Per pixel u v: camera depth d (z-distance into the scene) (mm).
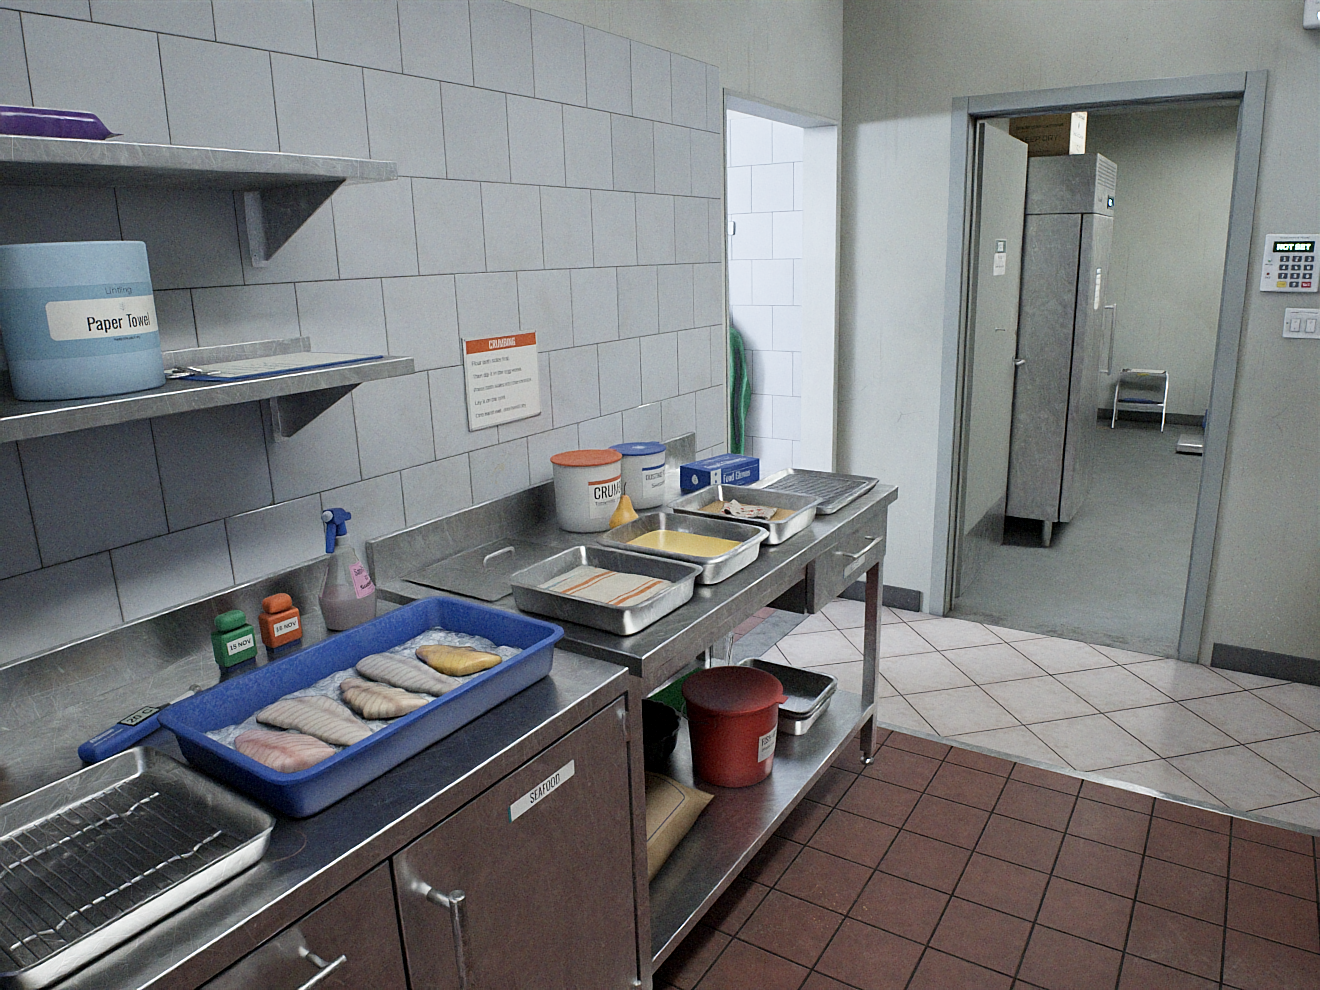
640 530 2078
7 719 1292
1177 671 3307
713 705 2256
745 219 3977
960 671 3377
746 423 4212
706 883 1947
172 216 1439
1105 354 8104
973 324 3768
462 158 1954
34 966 786
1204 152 7316
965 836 2416
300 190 1470
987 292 3886
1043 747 2837
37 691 1325
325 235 1688
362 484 1832
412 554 1939
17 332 1111
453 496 2053
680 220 2714
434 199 1902
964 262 3521
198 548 1547
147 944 873
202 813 1085
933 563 3849
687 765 2410
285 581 1678
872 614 2647
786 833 2459
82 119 1125
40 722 1321
